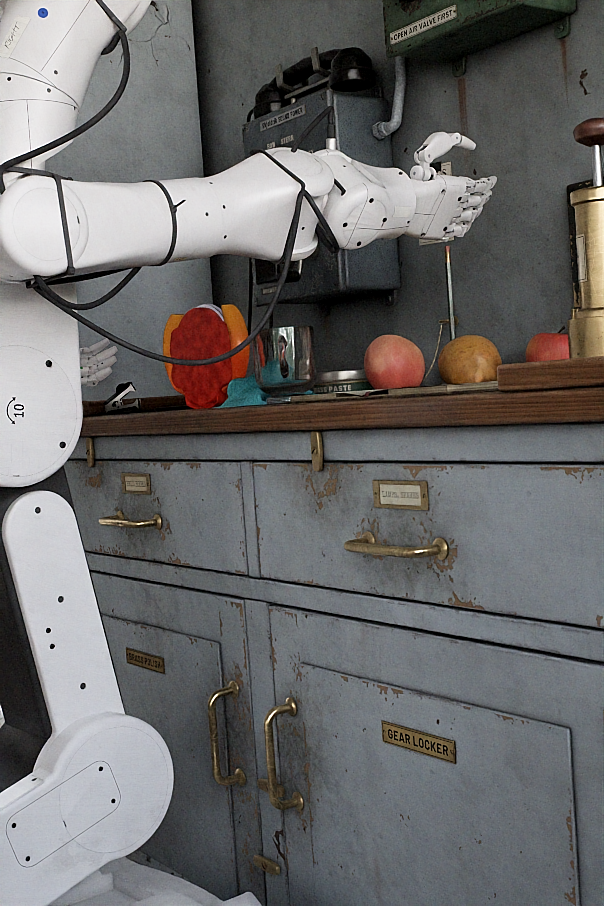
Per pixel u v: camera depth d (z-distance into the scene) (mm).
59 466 1257
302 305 2014
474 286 1677
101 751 1282
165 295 2136
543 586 1040
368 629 1247
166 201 1141
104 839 1283
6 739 1349
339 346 1940
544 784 1052
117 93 1043
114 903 1481
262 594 1408
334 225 1266
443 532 1140
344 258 1740
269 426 1334
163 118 2135
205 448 1487
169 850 1648
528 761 1066
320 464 1283
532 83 1558
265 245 1233
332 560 1289
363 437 1228
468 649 1125
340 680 1288
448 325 1726
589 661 1013
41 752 1285
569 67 1506
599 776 1005
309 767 1351
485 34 1550
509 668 1082
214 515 1482
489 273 1651
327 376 1741
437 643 1160
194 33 2221
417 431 1158
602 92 1467
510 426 1056
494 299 1647
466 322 1696
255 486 1401
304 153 1262
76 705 1302
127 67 1062
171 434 1556
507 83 1594
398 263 1796
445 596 1145
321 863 1347
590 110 1484
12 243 1040
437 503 1143
